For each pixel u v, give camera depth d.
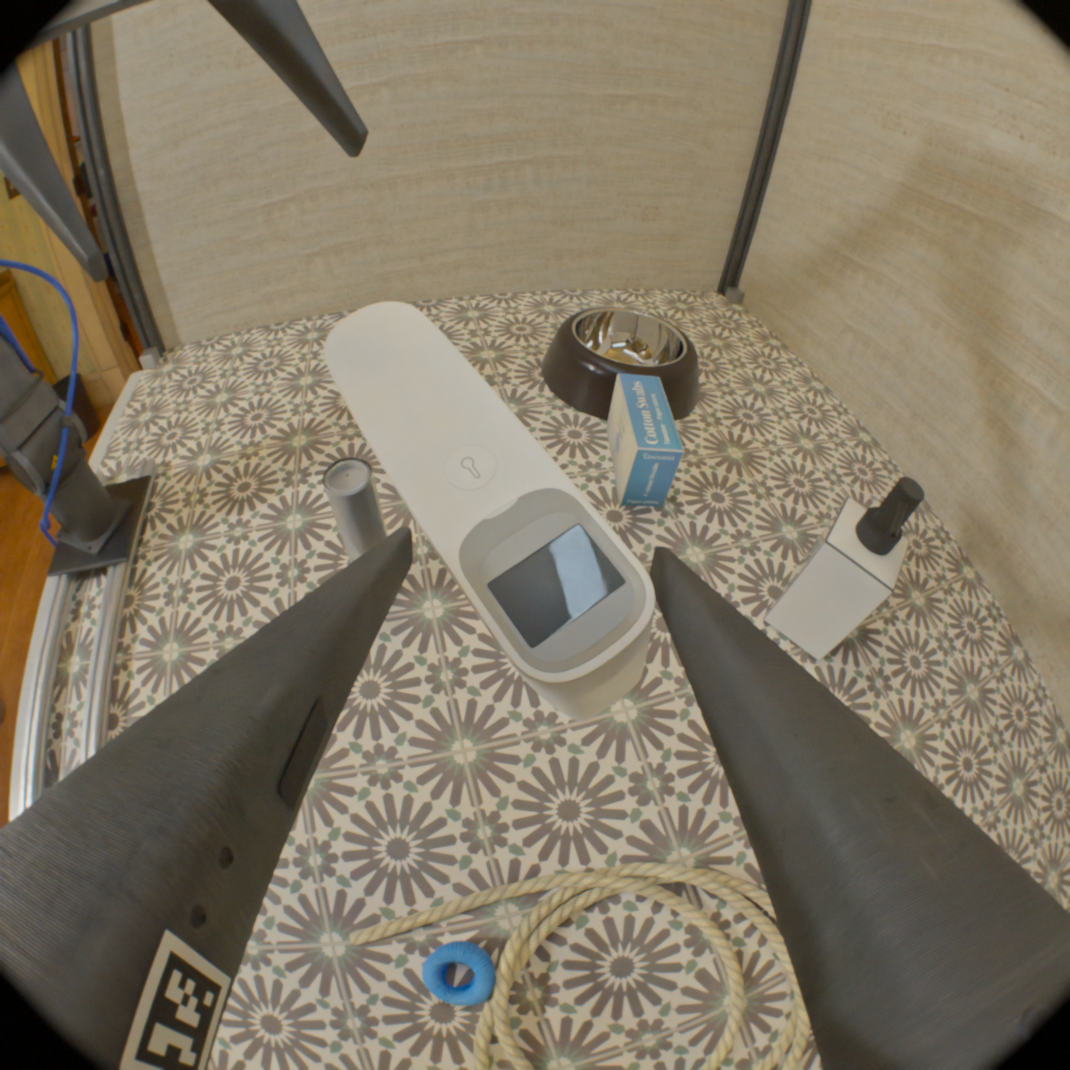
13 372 0.279
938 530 0.578
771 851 0.053
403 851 0.315
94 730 0.305
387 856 0.311
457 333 0.755
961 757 0.373
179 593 0.426
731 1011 0.238
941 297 0.509
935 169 0.436
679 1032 0.233
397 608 0.447
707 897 0.305
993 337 0.448
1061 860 0.275
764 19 0.511
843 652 0.451
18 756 0.280
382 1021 0.227
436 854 0.317
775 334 0.870
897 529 0.304
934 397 0.566
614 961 0.273
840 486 0.610
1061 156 0.255
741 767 0.067
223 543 0.471
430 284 0.804
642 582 0.115
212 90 0.427
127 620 0.397
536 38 0.514
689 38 0.540
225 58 0.398
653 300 0.897
